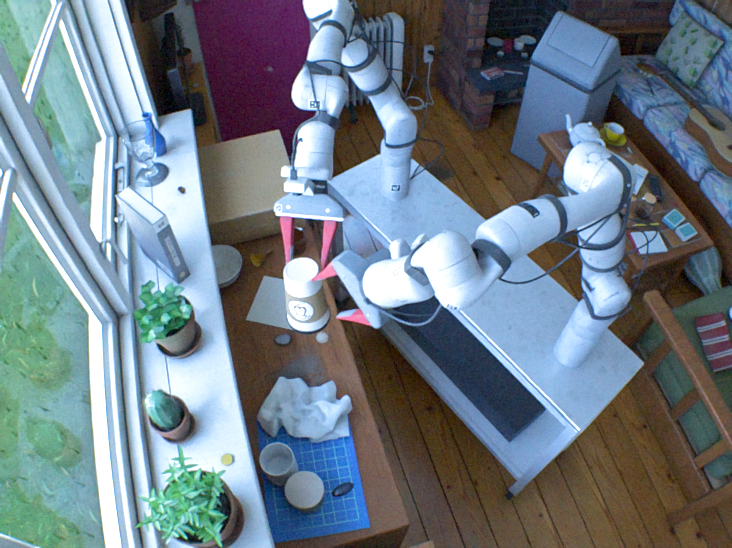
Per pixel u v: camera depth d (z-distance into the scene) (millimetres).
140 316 1015
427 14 2934
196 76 2124
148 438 995
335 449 1221
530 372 1345
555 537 1737
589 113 2481
